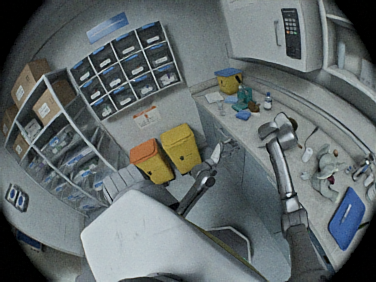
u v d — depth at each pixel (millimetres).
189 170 1746
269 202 717
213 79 1436
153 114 1468
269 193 685
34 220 540
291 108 828
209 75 1407
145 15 801
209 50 1220
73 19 500
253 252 828
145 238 111
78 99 1019
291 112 805
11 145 525
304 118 718
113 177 241
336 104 392
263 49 548
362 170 199
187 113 1617
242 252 720
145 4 722
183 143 1411
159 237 110
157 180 1650
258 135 761
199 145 1998
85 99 933
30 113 734
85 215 1488
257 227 1008
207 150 1990
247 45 642
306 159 498
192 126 1760
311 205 355
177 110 1546
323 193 319
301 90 635
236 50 770
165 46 1061
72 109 1040
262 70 916
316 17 198
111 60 875
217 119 1030
